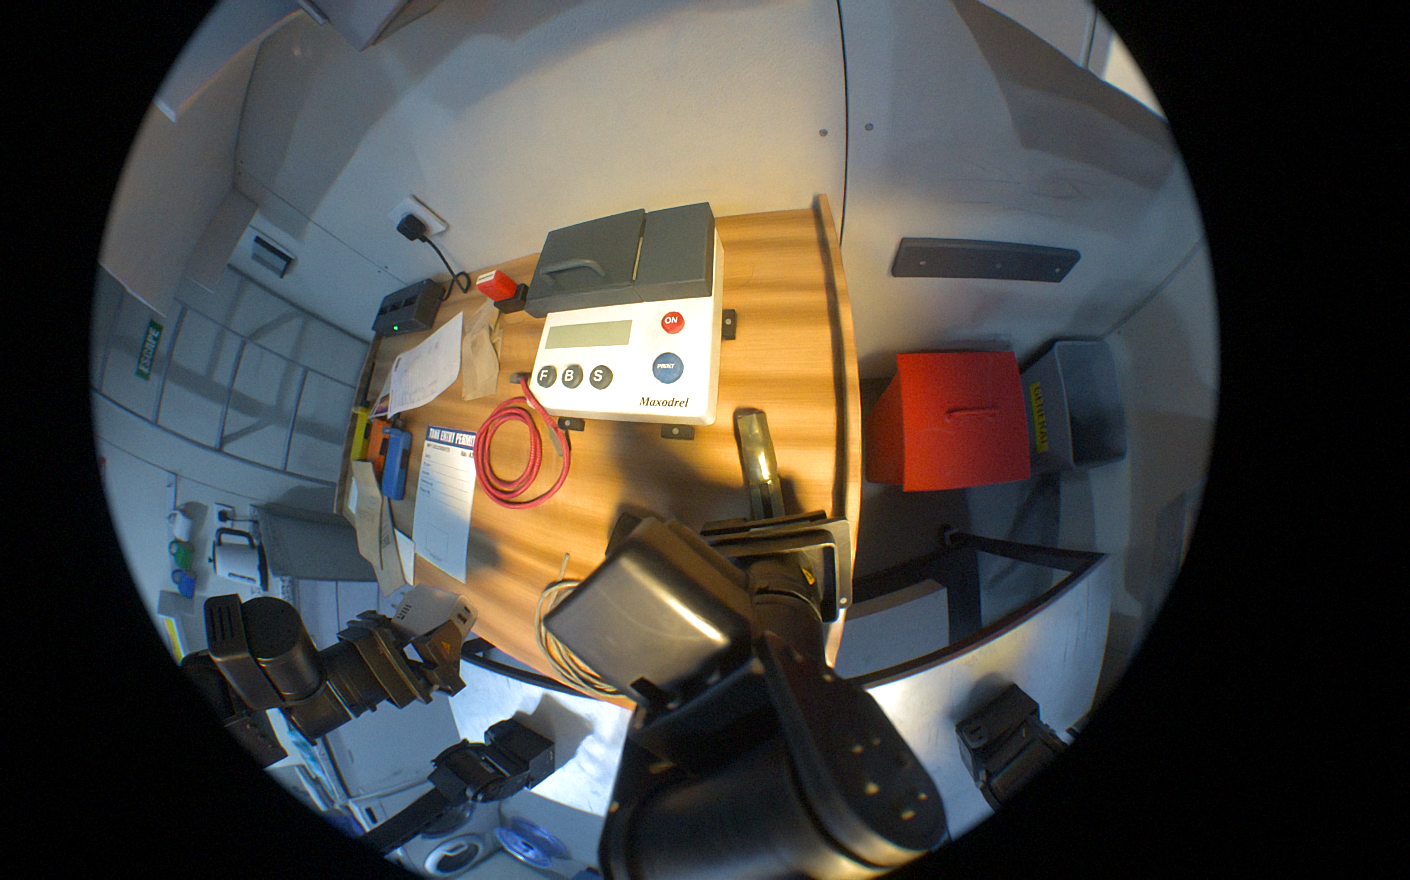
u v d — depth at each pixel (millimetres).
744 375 313
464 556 352
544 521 333
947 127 195
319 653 86
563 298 332
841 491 242
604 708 292
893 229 350
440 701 687
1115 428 252
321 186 330
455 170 347
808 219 348
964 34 102
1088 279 243
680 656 78
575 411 320
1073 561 157
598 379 300
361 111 229
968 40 104
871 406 912
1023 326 440
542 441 372
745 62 208
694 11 169
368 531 440
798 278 328
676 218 312
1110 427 270
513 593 311
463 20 163
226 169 181
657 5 167
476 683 357
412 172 342
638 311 323
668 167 340
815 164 298
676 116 275
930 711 149
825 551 169
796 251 340
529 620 292
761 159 309
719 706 62
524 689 333
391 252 528
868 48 160
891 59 160
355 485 522
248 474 586
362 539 449
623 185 373
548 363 342
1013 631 146
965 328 515
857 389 247
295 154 251
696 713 62
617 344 317
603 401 300
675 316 295
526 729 294
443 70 210
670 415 279
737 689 63
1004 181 211
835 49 173
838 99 218
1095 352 339
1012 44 78
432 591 217
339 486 531
